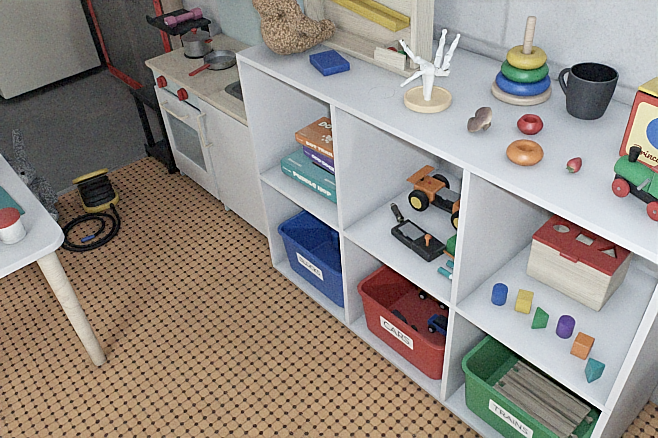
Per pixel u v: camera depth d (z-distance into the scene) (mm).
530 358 1152
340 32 1501
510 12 1268
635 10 1063
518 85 1162
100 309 1861
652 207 874
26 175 2158
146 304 1866
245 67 1502
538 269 1289
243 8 2064
